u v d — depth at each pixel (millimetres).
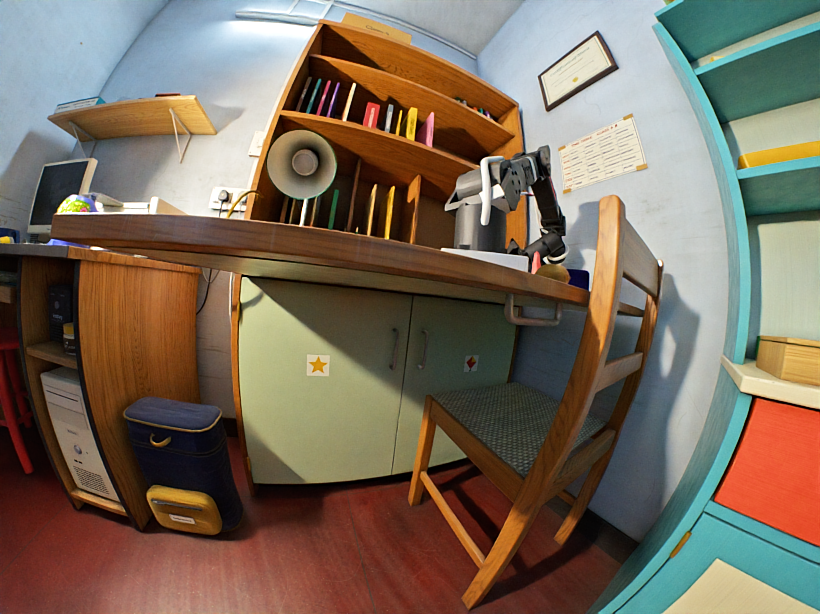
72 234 54
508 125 808
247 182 700
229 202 653
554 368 636
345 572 307
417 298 617
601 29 299
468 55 1019
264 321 481
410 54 584
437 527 469
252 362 473
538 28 544
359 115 782
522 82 731
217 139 628
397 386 612
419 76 694
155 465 268
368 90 638
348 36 502
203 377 679
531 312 762
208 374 687
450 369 672
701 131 180
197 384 641
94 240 64
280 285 490
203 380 679
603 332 188
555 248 514
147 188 536
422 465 548
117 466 208
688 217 266
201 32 460
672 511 132
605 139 443
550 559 305
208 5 413
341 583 276
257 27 572
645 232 379
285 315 498
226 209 673
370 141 583
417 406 640
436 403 521
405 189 892
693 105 155
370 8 752
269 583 232
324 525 439
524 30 624
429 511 532
